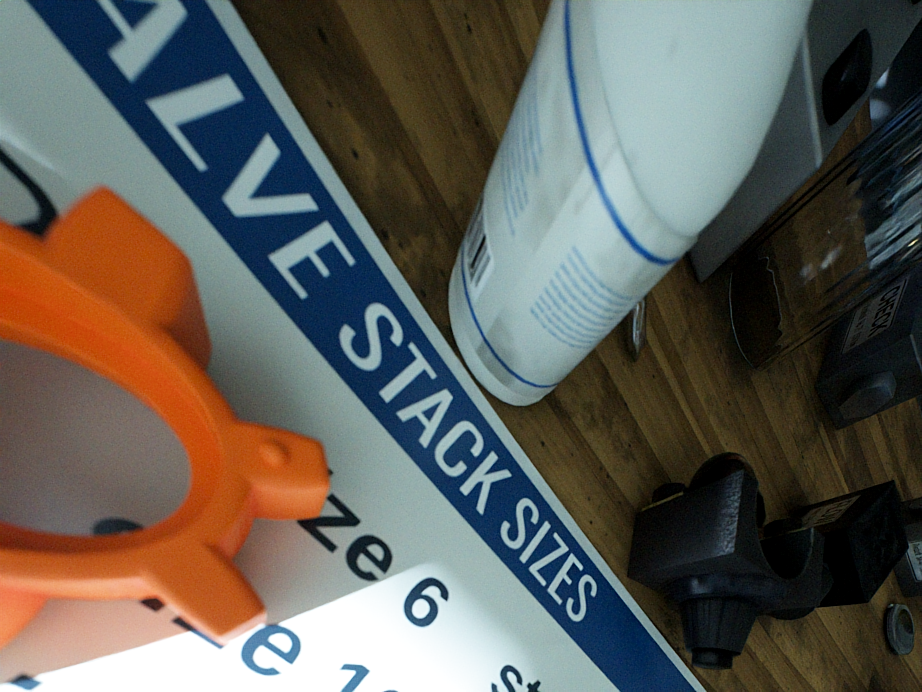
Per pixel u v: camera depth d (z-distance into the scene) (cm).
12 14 8.8
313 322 10.9
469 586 13.1
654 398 19.6
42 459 8.2
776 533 18.7
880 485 25.0
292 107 11.1
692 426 21.4
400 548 11.8
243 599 7.4
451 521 12.8
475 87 14.4
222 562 7.3
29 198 8.5
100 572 6.6
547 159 9.2
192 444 8.0
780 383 26.8
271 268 10.5
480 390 14.0
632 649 17.6
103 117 9.2
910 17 21.4
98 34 9.4
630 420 18.6
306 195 11.1
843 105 17.5
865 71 17.3
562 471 16.1
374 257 12.0
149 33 9.8
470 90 14.3
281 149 10.8
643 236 9.3
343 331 11.3
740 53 7.9
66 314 7.3
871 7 19.3
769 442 26.0
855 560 21.8
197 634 9.1
